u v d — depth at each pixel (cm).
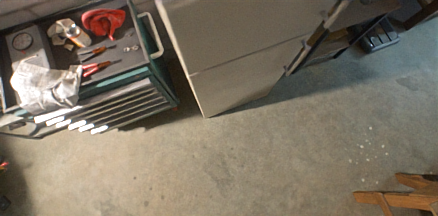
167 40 180.3
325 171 187.7
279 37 91.4
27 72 101.4
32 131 184.3
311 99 203.4
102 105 120.2
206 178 186.3
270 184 185.1
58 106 108.1
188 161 189.8
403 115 199.6
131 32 113.7
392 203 152.8
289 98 203.6
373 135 195.2
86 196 182.9
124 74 108.4
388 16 225.0
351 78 208.4
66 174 187.2
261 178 186.3
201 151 191.8
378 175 186.8
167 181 185.7
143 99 139.7
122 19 115.1
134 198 182.5
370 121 198.3
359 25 213.2
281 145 193.1
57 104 106.0
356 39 178.6
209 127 197.0
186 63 82.1
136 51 111.0
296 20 82.7
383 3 140.4
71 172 187.6
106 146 192.9
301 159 190.1
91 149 192.3
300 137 194.8
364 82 207.4
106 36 113.1
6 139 194.5
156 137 194.9
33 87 102.5
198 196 182.8
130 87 114.9
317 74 209.5
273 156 190.8
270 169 188.1
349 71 210.2
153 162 189.6
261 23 75.1
